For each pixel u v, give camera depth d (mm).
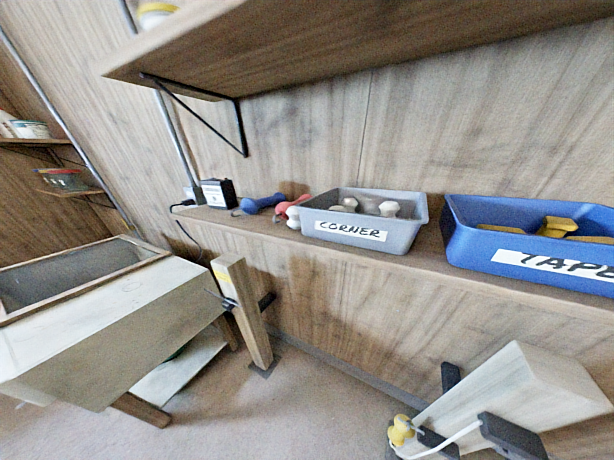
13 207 1386
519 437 320
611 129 248
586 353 406
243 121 503
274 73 335
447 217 304
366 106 359
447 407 472
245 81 369
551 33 233
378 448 760
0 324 534
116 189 1199
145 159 841
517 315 432
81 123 949
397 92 328
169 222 1080
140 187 1017
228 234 844
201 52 261
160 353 700
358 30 222
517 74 260
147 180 937
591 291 184
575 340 402
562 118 262
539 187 307
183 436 805
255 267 886
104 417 870
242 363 1081
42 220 1514
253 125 495
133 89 639
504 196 334
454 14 200
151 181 923
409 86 317
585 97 245
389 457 733
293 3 180
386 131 365
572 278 185
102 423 851
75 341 490
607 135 252
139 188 1030
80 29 608
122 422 852
